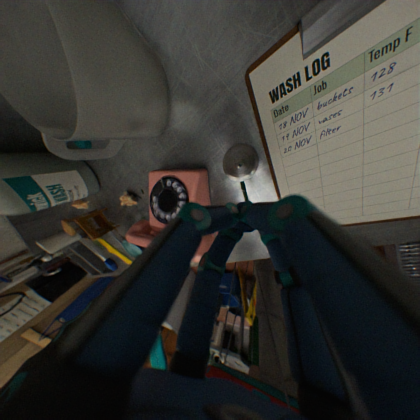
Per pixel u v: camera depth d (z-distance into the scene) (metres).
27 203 0.267
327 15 0.106
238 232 0.071
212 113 0.183
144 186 0.322
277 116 0.156
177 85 0.180
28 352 1.587
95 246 0.818
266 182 0.207
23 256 1.007
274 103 0.151
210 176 0.238
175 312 1.822
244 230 0.072
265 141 0.175
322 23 0.109
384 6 0.099
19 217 0.514
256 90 0.150
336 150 0.152
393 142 0.133
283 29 0.124
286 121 0.155
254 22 0.128
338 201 0.180
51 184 0.289
